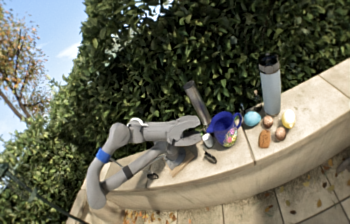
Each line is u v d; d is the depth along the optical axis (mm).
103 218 917
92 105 798
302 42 533
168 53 635
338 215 273
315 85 385
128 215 1111
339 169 356
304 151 411
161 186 548
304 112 364
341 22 336
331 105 287
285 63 591
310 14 337
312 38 449
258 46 591
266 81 374
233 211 711
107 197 1005
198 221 785
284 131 357
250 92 751
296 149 400
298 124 357
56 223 678
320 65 600
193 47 605
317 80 389
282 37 506
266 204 613
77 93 737
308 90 401
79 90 700
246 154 429
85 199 828
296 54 570
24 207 470
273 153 366
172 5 477
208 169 481
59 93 939
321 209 361
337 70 325
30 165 706
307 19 361
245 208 679
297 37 500
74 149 1190
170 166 547
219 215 742
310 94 383
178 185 525
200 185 583
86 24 499
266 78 367
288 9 388
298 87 448
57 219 700
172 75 659
